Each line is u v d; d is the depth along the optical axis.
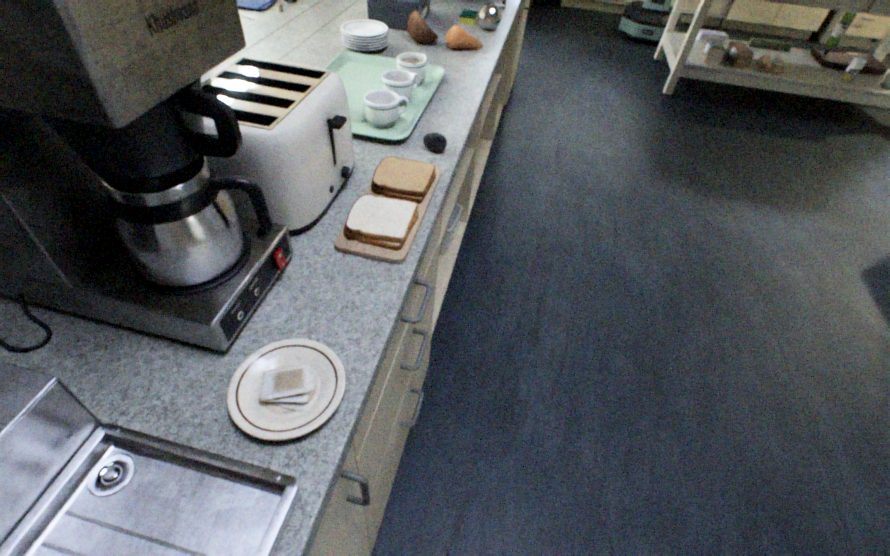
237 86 0.772
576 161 2.776
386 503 1.234
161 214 0.528
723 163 2.865
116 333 0.639
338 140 0.835
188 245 0.559
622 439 1.535
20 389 0.444
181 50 0.428
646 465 1.478
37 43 0.341
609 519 1.356
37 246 0.542
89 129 0.431
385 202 0.829
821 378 1.759
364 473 0.823
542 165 2.720
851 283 2.151
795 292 2.086
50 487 0.471
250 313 0.657
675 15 3.778
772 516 1.390
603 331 1.858
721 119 3.305
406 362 1.041
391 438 1.064
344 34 1.375
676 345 1.830
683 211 2.478
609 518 1.358
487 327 1.836
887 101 3.226
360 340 0.656
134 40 0.376
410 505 1.350
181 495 0.493
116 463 0.511
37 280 0.601
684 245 2.275
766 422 1.612
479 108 1.229
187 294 0.602
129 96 0.383
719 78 3.377
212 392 0.585
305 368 0.603
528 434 1.528
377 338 0.661
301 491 0.508
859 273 2.205
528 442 1.508
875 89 3.242
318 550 0.613
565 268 2.106
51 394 0.454
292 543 0.472
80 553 0.449
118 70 0.368
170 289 0.602
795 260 2.245
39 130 0.514
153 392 0.580
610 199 2.516
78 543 0.456
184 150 0.500
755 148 3.028
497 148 2.827
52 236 0.555
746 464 1.500
